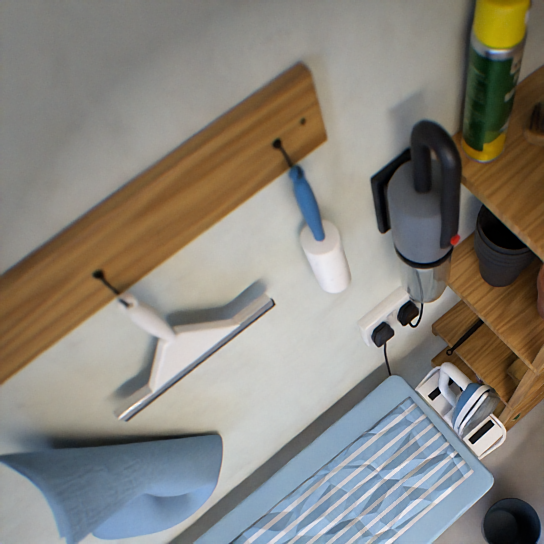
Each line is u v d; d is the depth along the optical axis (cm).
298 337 86.8
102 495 61.8
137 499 73.0
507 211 70.2
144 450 71.1
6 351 45.7
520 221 69.8
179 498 85.8
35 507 70.4
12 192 37.4
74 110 36.3
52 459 56.6
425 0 51.3
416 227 65.7
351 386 125.9
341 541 112.3
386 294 98.9
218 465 86.8
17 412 54.7
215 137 44.6
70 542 57.4
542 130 70.6
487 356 130.9
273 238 62.7
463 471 115.7
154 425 76.1
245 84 44.5
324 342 95.6
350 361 112.5
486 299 102.0
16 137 34.8
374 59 52.6
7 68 31.0
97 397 62.2
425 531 113.1
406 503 114.1
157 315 51.8
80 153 39.0
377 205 71.4
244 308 69.5
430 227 65.6
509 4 51.1
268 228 60.7
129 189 43.4
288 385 98.9
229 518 114.1
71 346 53.1
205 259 57.3
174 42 37.6
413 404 119.5
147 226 46.4
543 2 64.7
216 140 44.7
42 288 43.5
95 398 62.0
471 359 130.8
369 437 117.9
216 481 87.1
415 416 118.7
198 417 83.6
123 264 47.7
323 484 115.4
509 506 193.5
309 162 57.3
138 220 45.3
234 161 47.8
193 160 44.6
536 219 69.8
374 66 53.3
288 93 46.3
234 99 44.9
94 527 61.5
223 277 61.7
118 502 65.3
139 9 34.2
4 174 36.1
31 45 31.0
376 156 64.8
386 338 103.6
